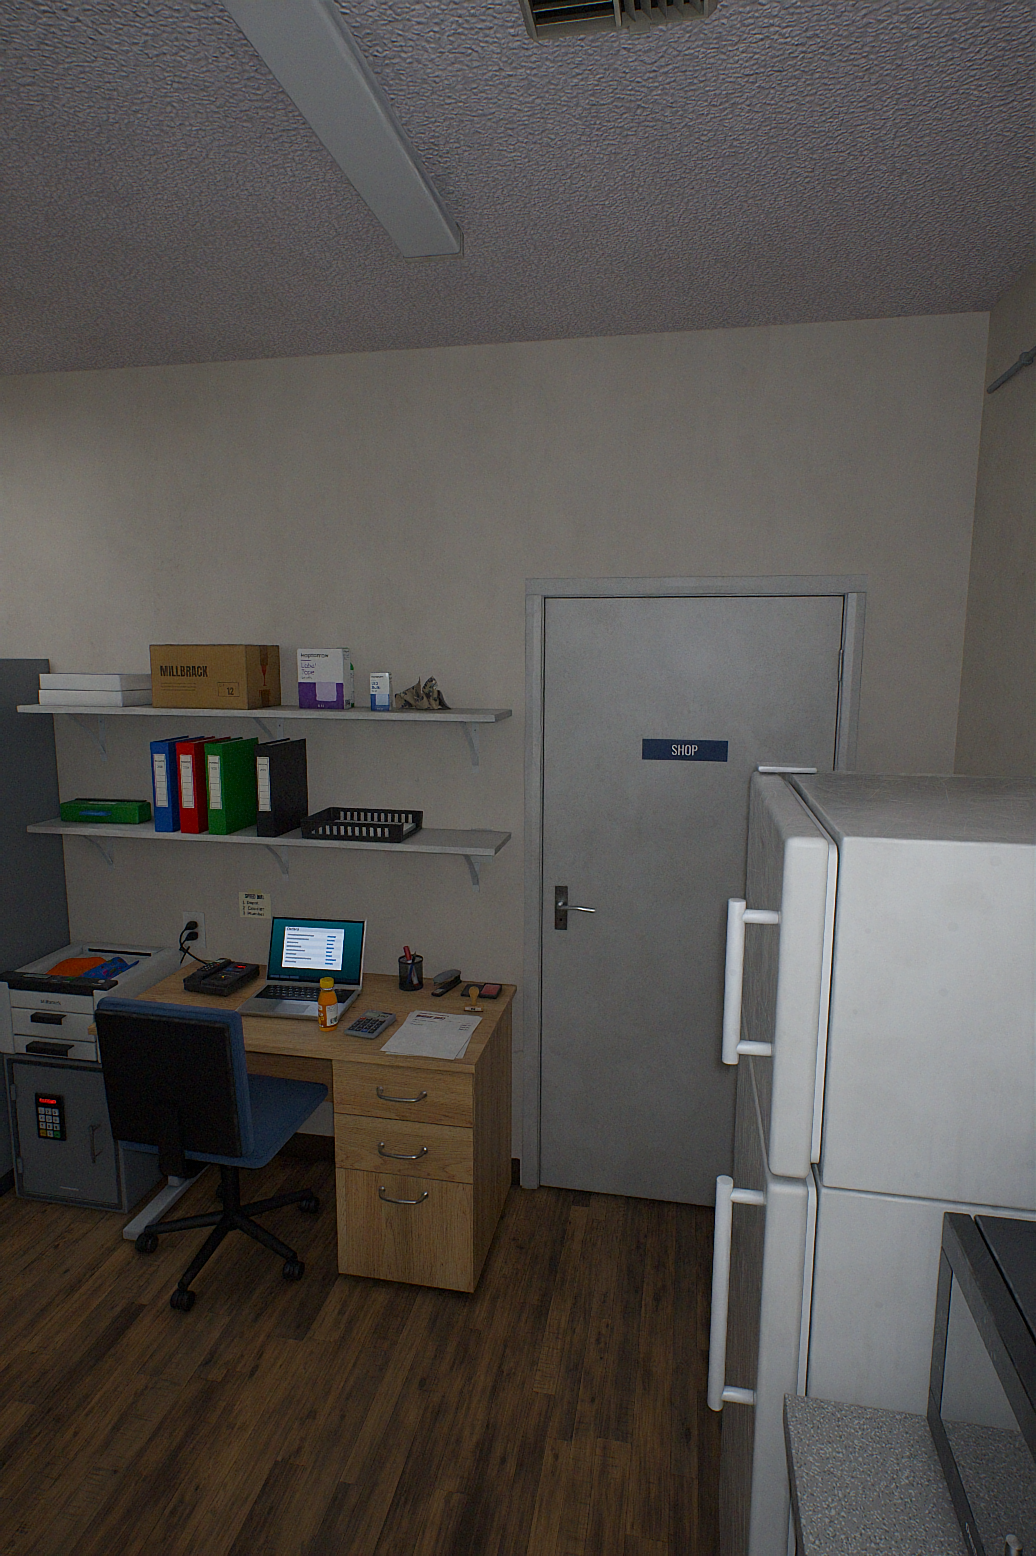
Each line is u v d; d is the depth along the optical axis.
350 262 2.057
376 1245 2.483
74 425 2.901
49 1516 1.841
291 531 2.807
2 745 2.850
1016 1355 0.789
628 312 2.354
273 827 2.702
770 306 2.309
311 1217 2.815
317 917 2.855
